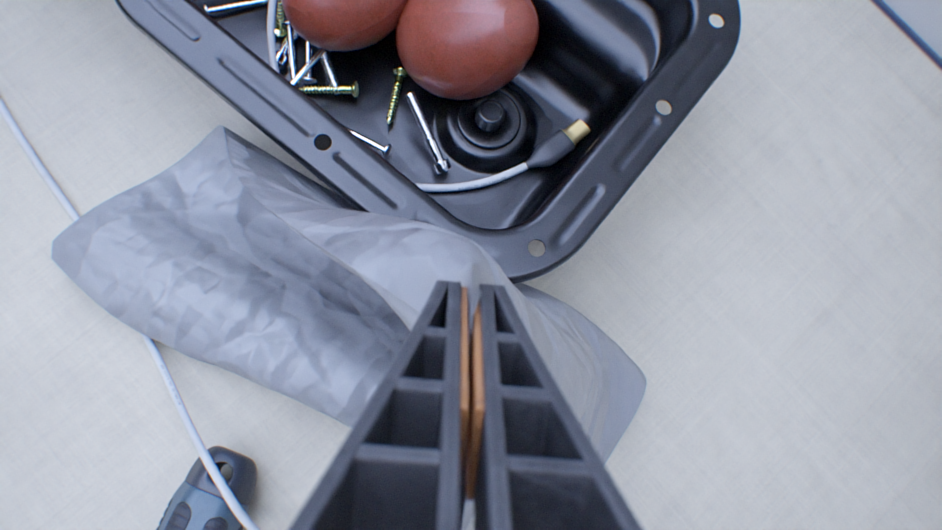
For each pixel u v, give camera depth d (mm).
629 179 322
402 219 181
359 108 396
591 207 317
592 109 405
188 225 358
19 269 358
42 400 345
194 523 312
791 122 426
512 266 307
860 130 430
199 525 312
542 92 410
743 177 414
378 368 331
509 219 391
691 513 367
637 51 372
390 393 97
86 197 369
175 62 392
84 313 356
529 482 86
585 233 314
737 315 394
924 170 429
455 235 154
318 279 362
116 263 341
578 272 390
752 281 400
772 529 370
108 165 375
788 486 376
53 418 344
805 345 395
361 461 85
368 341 340
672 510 366
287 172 318
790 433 383
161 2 317
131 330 357
